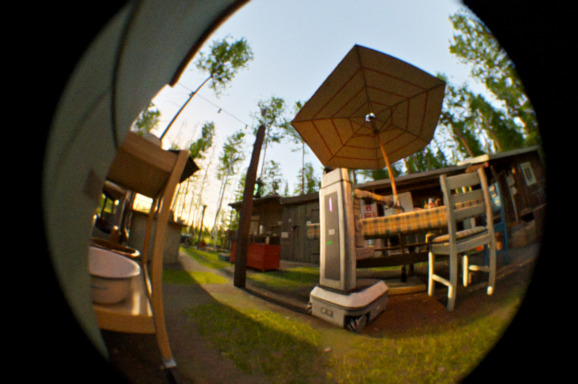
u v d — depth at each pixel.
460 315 0.219
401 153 2.157
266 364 0.279
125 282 0.164
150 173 0.335
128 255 0.314
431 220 0.781
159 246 0.239
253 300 0.970
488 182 2.264
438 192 3.767
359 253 0.783
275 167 24.829
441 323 0.267
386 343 0.323
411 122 1.568
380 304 0.609
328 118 1.814
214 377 0.148
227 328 0.488
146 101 0.137
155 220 1.354
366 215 3.450
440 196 3.629
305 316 0.747
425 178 2.928
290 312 0.807
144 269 0.402
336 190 0.894
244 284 1.307
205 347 0.290
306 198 4.805
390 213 3.367
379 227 1.008
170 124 5.098
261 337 0.467
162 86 0.164
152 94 0.143
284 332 0.539
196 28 0.085
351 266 0.688
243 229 1.484
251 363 0.271
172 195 0.297
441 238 0.648
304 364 0.290
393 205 1.060
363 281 0.819
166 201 0.280
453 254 0.452
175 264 1.484
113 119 0.066
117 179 0.375
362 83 1.235
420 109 1.281
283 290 1.332
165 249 1.397
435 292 0.631
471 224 1.787
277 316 0.731
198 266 1.789
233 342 0.386
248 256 2.533
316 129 1.956
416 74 0.833
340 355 0.326
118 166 0.269
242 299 0.953
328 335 0.501
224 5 0.071
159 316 0.165
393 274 1.631
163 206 0.270
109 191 0.920
